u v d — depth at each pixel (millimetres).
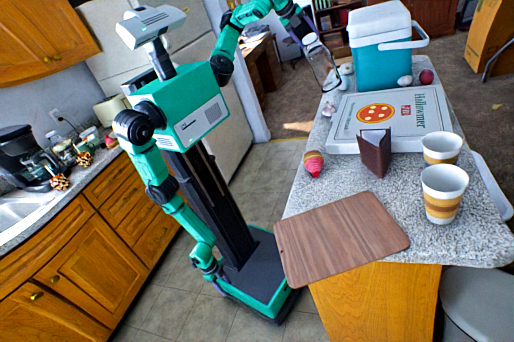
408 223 621
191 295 1739
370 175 783
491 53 2654
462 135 790
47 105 1826
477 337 804
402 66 1078
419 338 823
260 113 2874
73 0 2035
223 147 2417
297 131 2982
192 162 1152
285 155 2677
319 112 1183
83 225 1449
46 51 1560
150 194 923
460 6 3893
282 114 3445
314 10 4292
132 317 1730
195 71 884
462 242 541
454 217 585
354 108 1025
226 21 1071
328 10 4483
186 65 963
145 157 832
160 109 806
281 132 3077
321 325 1357
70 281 1358
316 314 1410
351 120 965
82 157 1502
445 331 935
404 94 994
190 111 891
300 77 4298
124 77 2026
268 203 2200
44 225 1283
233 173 2660
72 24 1702
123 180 1692
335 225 672
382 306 766
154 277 1953
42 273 1255
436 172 589
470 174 669
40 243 1256
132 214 1739
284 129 3110
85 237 1446
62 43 1636
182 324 1592
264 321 1465
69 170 1532
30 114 1740
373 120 920
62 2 1666
